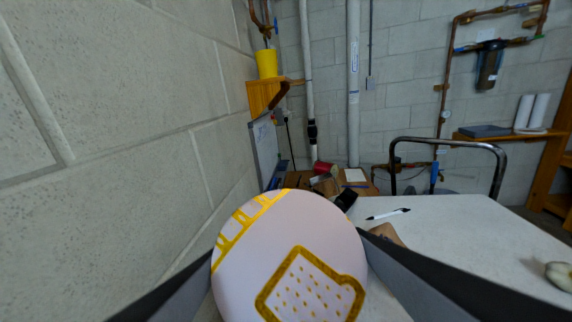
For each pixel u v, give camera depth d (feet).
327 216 0.275
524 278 1.149
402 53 4.814
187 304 0.183
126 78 0.839
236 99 2.024
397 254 0.185
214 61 1.621
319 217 0.275
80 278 0.634
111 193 0.747
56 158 0.601
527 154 5.112
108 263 0.720
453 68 4.738
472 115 5.016
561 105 4.548
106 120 0.746
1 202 0.488
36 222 0.545
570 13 4.069
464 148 5.323
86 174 0.670
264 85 2.290
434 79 4.882
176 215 1.075
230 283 0.224
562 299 1.026
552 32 4.217
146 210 0.891
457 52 4.617
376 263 0.213
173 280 0.194
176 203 1.080
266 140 2.970
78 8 0.681
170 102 1.087
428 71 4.846
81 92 0.672
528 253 1.293
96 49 0.729
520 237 1.417
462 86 4.834
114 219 0.751
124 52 0.838
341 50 5.009
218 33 1.726
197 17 1.414
